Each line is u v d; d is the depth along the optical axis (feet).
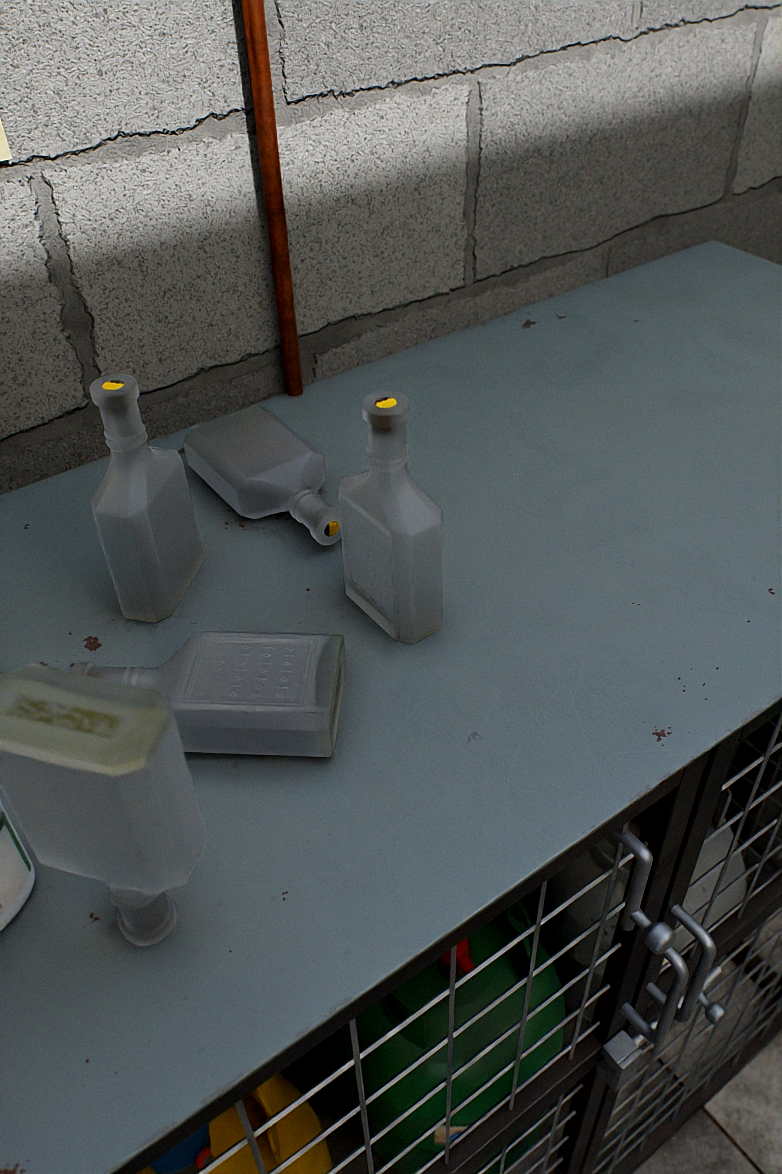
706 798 2.089
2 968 1.529
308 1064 5.075
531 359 3.044
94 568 2.290
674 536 2.341
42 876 1.655
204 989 1.497
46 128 2.141
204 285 2.582
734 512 2.411
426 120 2.720
